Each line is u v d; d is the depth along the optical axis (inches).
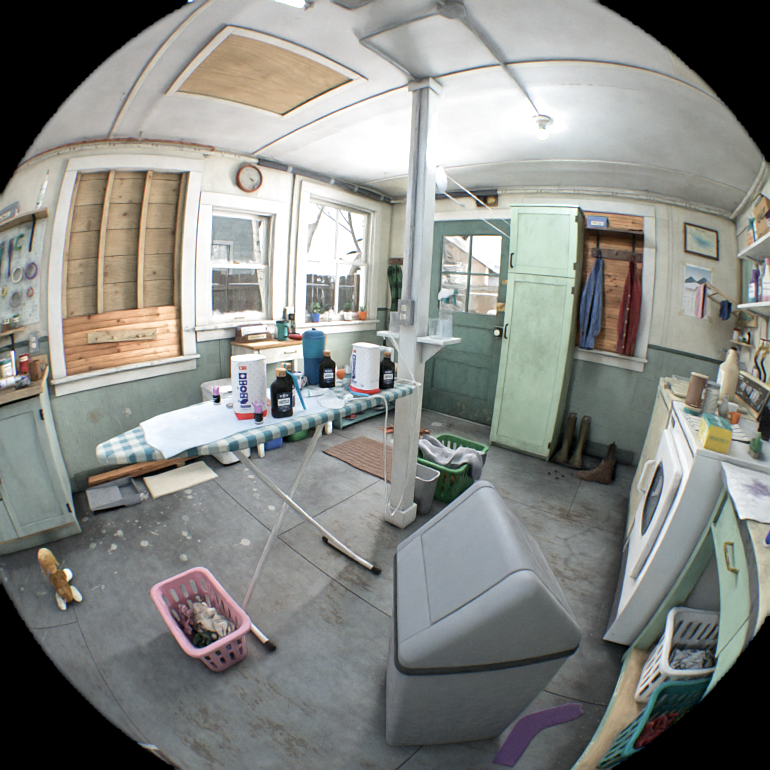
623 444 102.84
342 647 42.00
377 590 54.44
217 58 33.80
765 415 30.43
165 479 79.91
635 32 12.96
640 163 62.59
